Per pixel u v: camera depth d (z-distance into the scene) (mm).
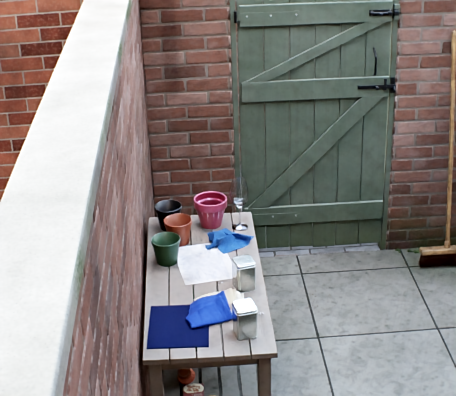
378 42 4289
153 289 3176
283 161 4567
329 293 4464
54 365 1080
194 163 4539
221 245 3436
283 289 4516
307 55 4281
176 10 4155
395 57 4330
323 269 4686
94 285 1737
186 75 4314
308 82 4346
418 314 4252
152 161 4519
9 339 1133
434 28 4269
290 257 4815
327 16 4190
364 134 4520
